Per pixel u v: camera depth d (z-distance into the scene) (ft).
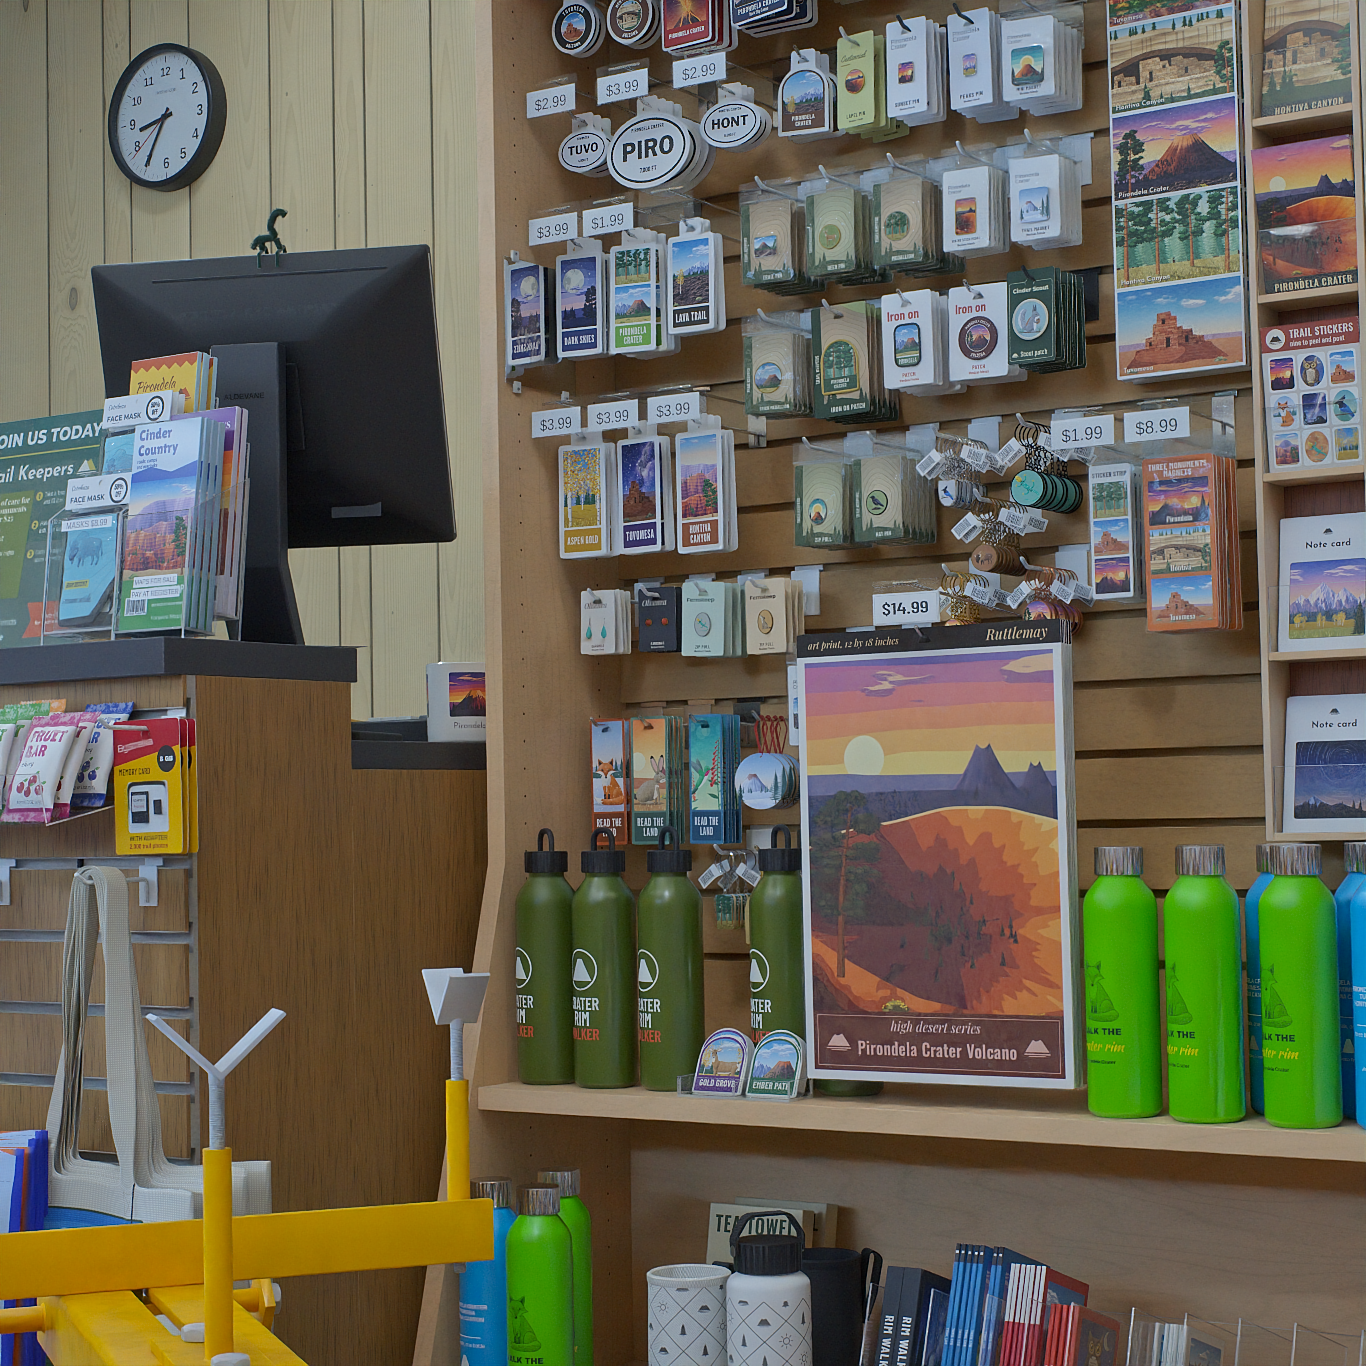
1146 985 8.347
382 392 9.836
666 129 9.986
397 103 16.721
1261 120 8.791
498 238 10.008
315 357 9.812
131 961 8.534
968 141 9.761
